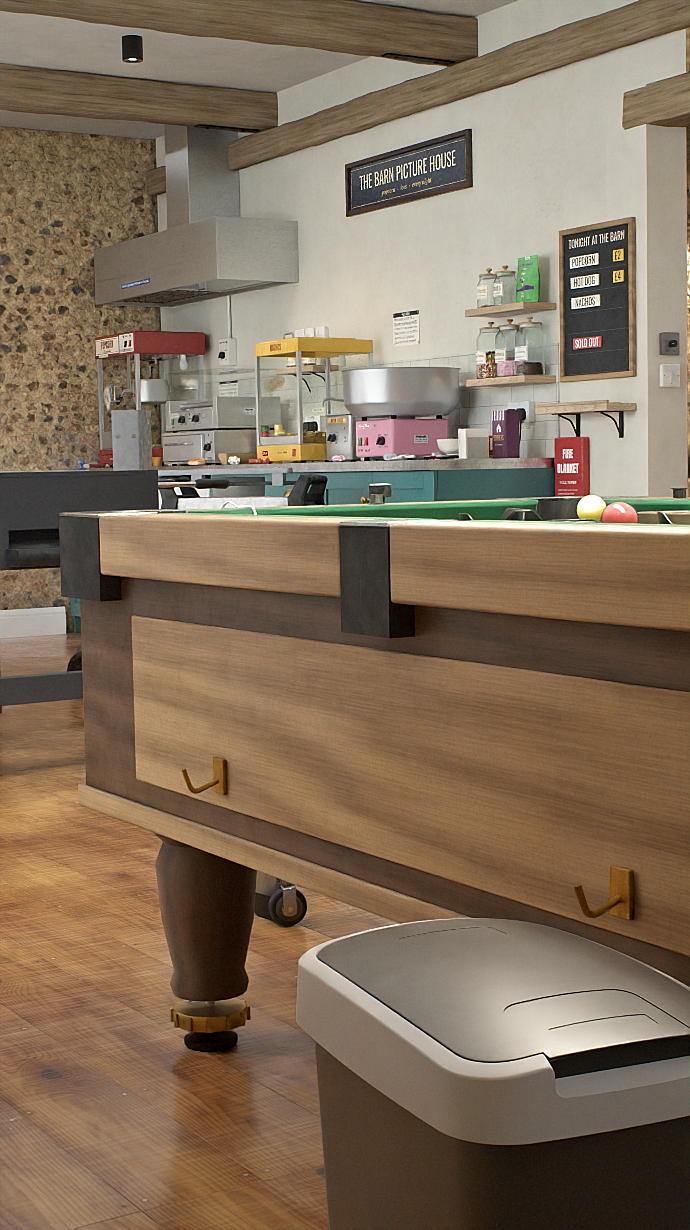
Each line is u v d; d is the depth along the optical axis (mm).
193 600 2522
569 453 7135
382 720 2109
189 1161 2327
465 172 7665
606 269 6922
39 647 9277
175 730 2582
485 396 7643
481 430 7060
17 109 8406
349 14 7214
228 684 2434
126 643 2721
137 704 2687
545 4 7158
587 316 7035
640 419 6826
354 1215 1422
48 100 8356
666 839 1697
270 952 3328
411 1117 1300
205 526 2401
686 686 1669
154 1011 2978
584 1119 1218
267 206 9140
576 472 7105
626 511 2414
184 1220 2144
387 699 2097
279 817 2335
